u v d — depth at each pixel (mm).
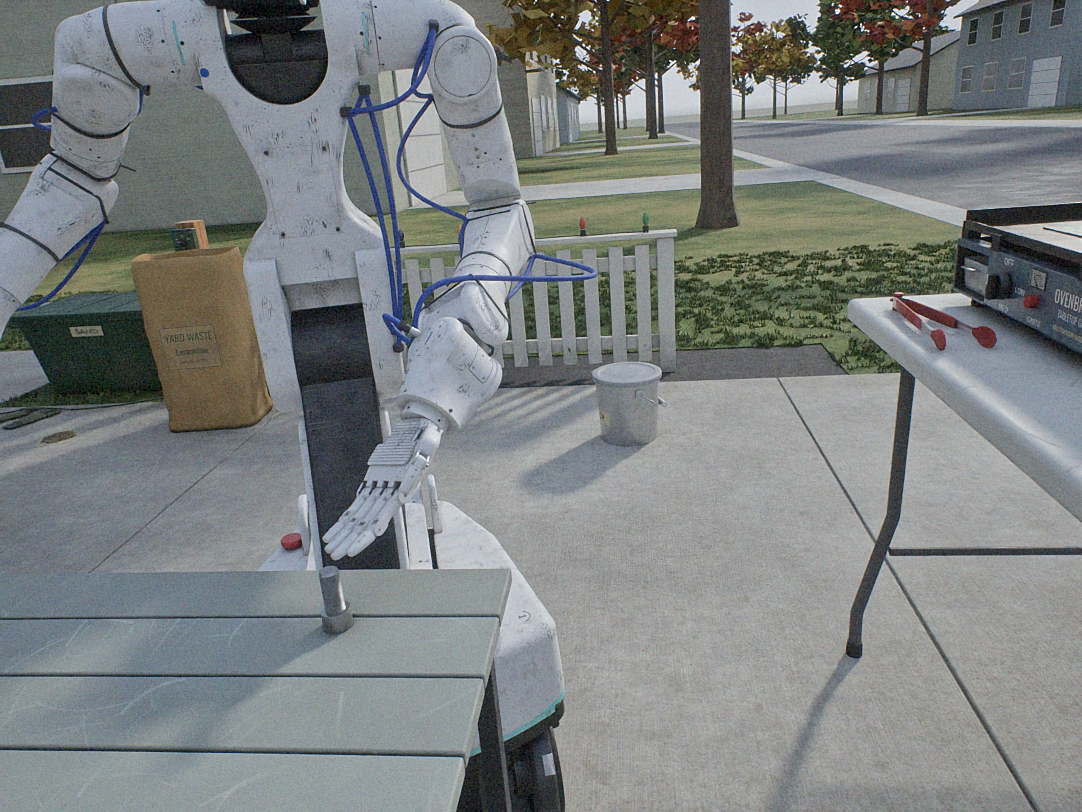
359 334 1127
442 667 709
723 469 2459
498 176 1135
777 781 1308
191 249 3474
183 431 3183
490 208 1176
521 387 3435
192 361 3087
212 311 3030
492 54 1012
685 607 1786
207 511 2465
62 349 3735
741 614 1745
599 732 1442
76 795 602
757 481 2361
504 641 1121
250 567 2112
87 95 959
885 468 2379
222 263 3008
